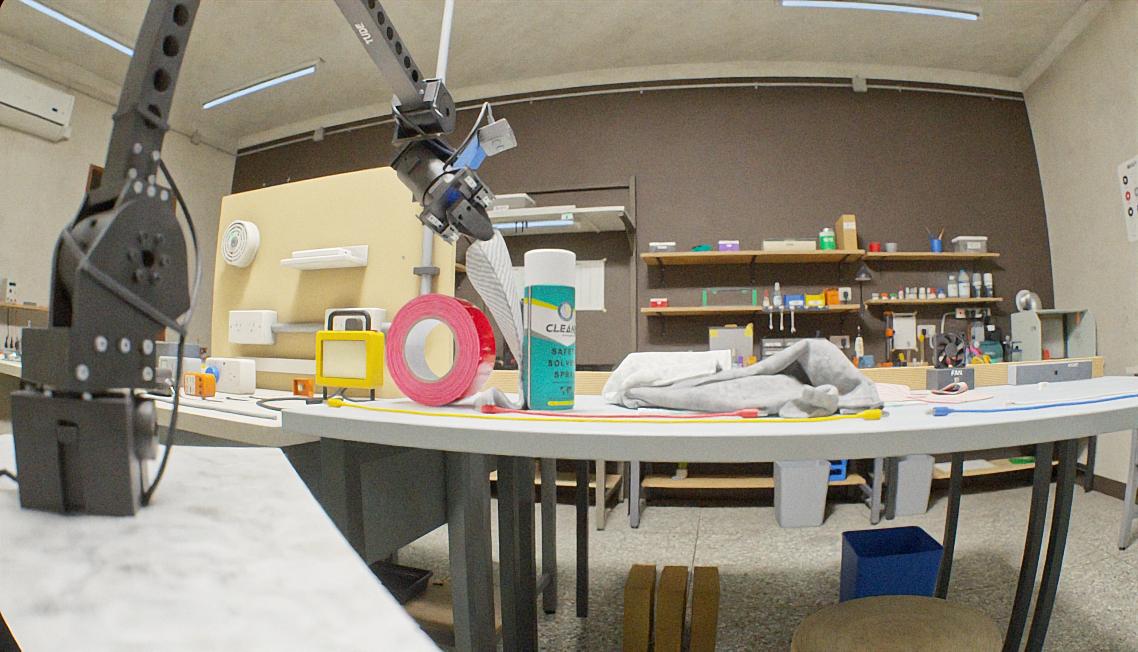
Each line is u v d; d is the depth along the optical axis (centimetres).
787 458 45.6
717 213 344.1
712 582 148.7
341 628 16.9
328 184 114.7
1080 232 250.7
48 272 252.7
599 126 365.2
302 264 106.6
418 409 66.4
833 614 71.3
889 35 283.4
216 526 25.4
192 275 395.7
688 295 344.1
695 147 350.3
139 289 27.0
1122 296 208.6
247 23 264.0
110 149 27.6
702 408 63.0
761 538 248.9
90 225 25.3
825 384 60.5
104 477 22.6
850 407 56.1
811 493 260.3
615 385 78.9
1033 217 295.0
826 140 332.0
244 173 435.3
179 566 19.0
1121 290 209.5
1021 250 296.2
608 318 353.6
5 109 190.2
